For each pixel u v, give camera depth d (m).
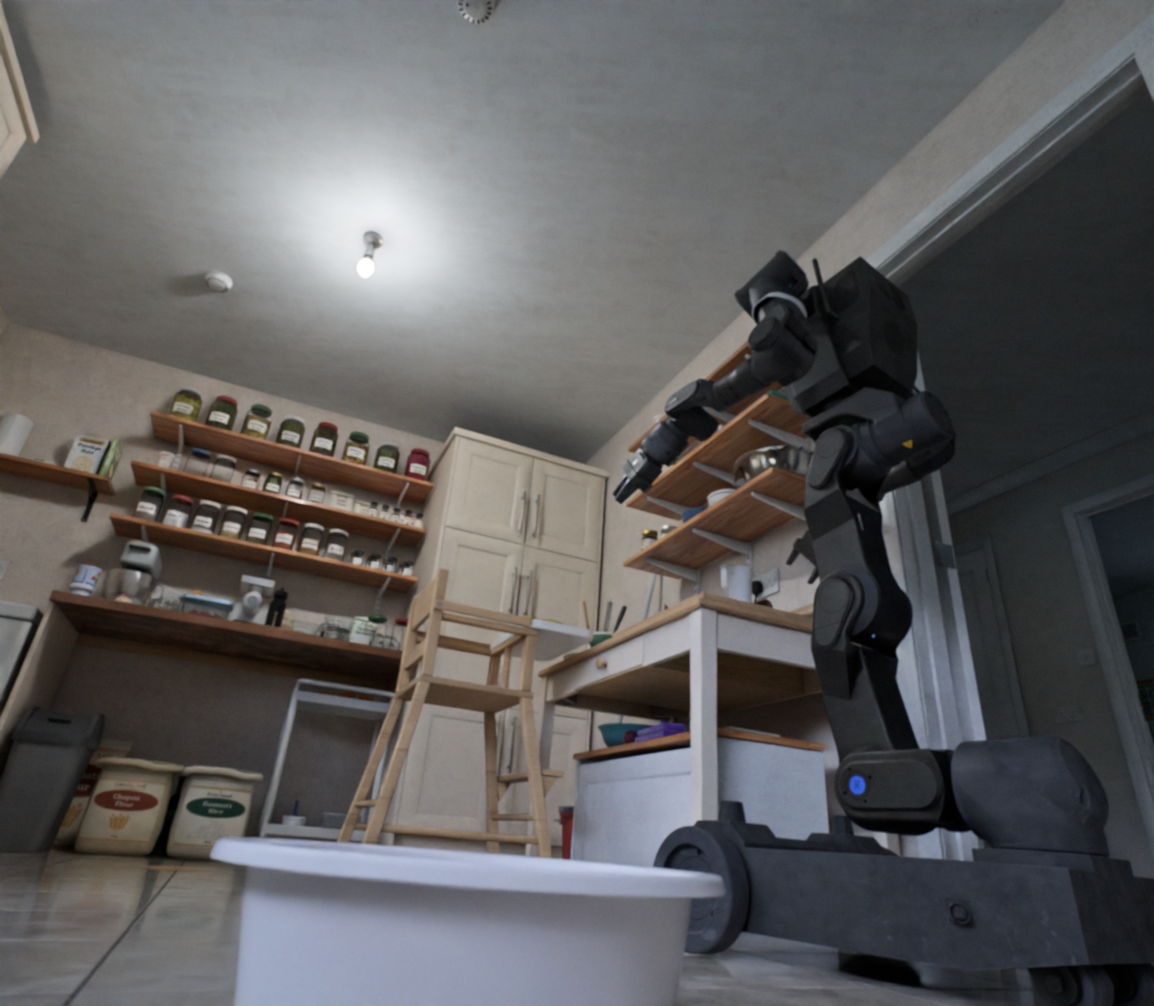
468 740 3.250
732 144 2.437
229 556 3.605
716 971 1.036
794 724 2.251
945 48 2.102
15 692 2.609
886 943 0.998
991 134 2.095
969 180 2.109
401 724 3.294
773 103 2.292
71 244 3.086
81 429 3.571
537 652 2.444
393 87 2.332
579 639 2.255
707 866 1.228
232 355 3.749
